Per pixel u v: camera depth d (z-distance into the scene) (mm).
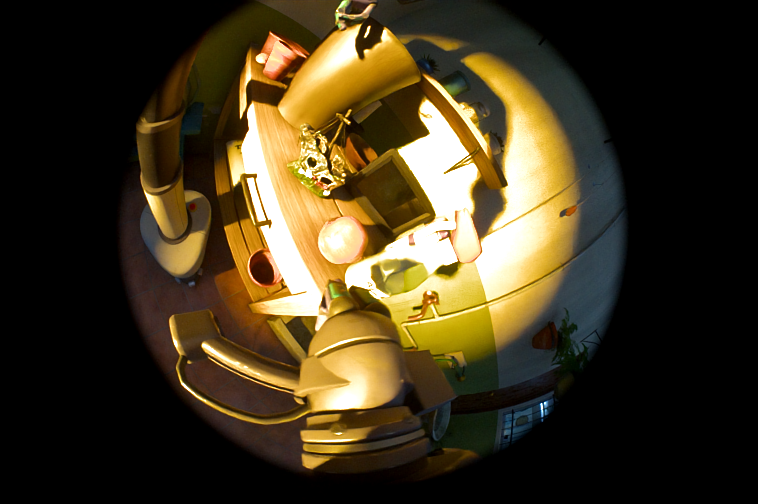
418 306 744
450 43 347
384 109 603
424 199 341
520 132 367
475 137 344
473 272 586
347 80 218
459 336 665
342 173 253
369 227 383
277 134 244
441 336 716
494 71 319
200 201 430
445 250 177
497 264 529
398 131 605
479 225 543
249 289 544
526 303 467
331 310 52
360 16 88
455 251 175
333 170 246
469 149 462
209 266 532
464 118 341
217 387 220
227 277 604
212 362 294
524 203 431
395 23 394
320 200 280
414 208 364
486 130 440
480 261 564
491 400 627
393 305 813
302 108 259
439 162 564
